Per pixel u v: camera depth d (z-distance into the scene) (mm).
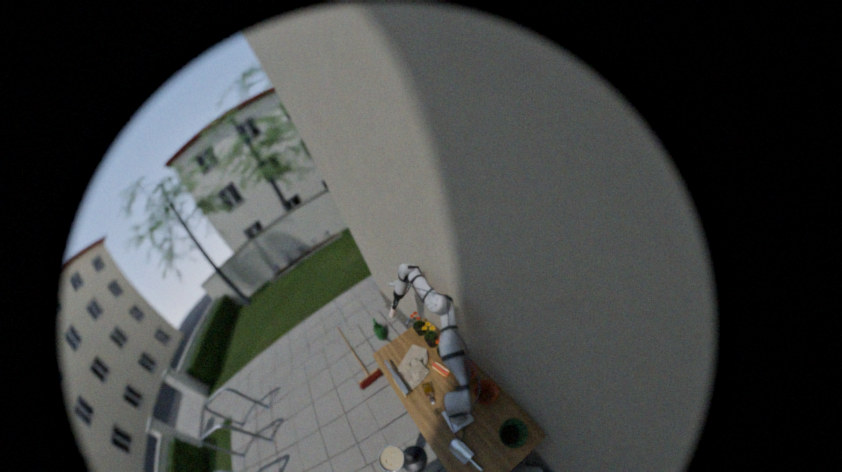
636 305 161
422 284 837
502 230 406
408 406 1024
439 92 217
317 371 2595
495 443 733
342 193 1308
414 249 936
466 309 844
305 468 1712
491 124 213
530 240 348
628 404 217
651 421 130
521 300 493
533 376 619
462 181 402
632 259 139
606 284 218
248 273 6091
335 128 654
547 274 357
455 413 644
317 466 1696
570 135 110
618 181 90
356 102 407
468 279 688
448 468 743
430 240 750
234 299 6301
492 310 662
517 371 715
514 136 200
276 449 1971
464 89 175
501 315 627
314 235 6591
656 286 104
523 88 96
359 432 1827
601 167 103
